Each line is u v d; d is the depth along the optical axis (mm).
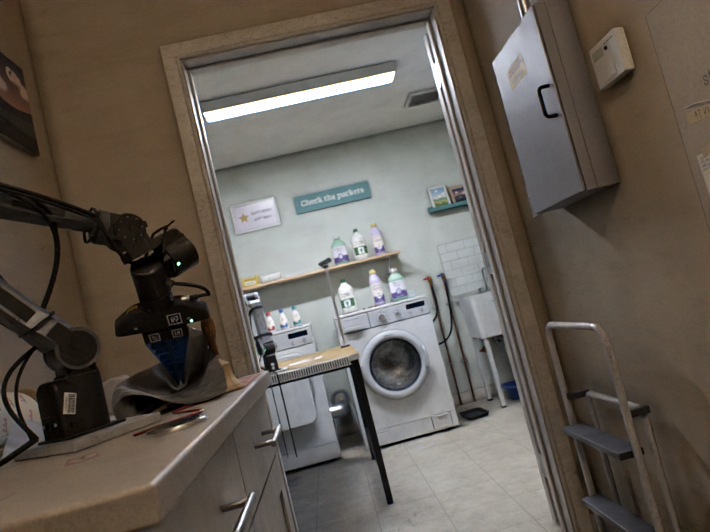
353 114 4550
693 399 1409
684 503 1563
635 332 1599
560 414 2142
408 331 4304
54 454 812
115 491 476
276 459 1402
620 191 1504
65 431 834
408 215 5190
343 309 4647
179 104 2168
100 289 2102
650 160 1349
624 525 1658
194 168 2149
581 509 2117
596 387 1927
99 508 467
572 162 1511
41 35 2175
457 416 4635
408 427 4241
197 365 1165
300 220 5128
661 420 1576
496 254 2226
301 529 2983
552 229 1969
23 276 1703
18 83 1944
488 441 3723
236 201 5110
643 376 1614
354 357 3073
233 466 907
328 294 5082
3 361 1493
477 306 4569
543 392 2152
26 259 1746
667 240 1359
